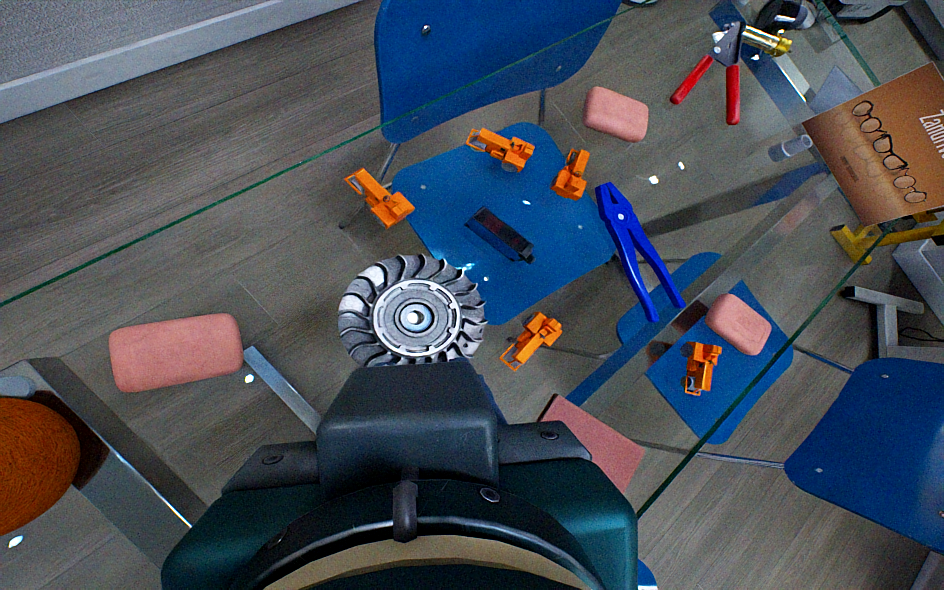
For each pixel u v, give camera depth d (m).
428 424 0.064
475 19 0.459
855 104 0.579
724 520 1.348
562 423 0.101
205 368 0.315
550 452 0.087
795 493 1.459
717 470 1.371
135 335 0.304
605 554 0.065
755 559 1.362
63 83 0.917
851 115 0.586
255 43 1.119
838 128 0.601
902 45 2.160
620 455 0.432
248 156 1.068
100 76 0.955
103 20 0.857
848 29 2.026
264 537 0.062
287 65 1.137
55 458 0.284
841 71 0.681
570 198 0.462
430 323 0.380
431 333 0.376
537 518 0.058
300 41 1.159
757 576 1.354
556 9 0.518
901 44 2.159
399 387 0.079
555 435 0.094
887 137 0.573
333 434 0.063
